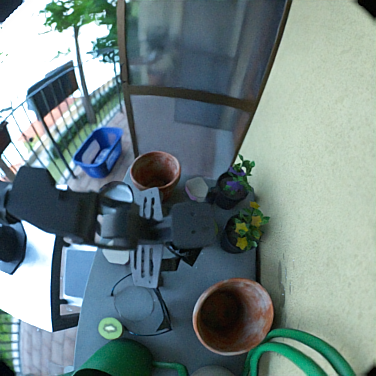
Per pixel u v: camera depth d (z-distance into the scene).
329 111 0.204
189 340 0.272
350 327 0.084
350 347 0.064
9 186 0.106
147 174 0.455
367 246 0.113
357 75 0.116
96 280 0.322
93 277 0.324
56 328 0.242
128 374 0.127
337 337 0.094
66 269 0.825
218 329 0.278
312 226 0.236
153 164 0.444
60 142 9.068
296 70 0.300
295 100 0.323
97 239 1.215
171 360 0.238
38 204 0.116
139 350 0.217
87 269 0.860
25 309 0.224
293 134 0.337
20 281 0.265
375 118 0.105
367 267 0.102
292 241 0.287
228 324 0.292
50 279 0.303
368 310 0.073
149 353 0.234
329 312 0.133
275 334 0.176
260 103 0.585
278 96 0.420
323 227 0.207
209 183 0.514
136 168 0.407
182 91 0.626
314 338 0.106
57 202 0.125
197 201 0.469
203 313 0.306
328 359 0.065
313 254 0.215
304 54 0.249
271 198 0.421
